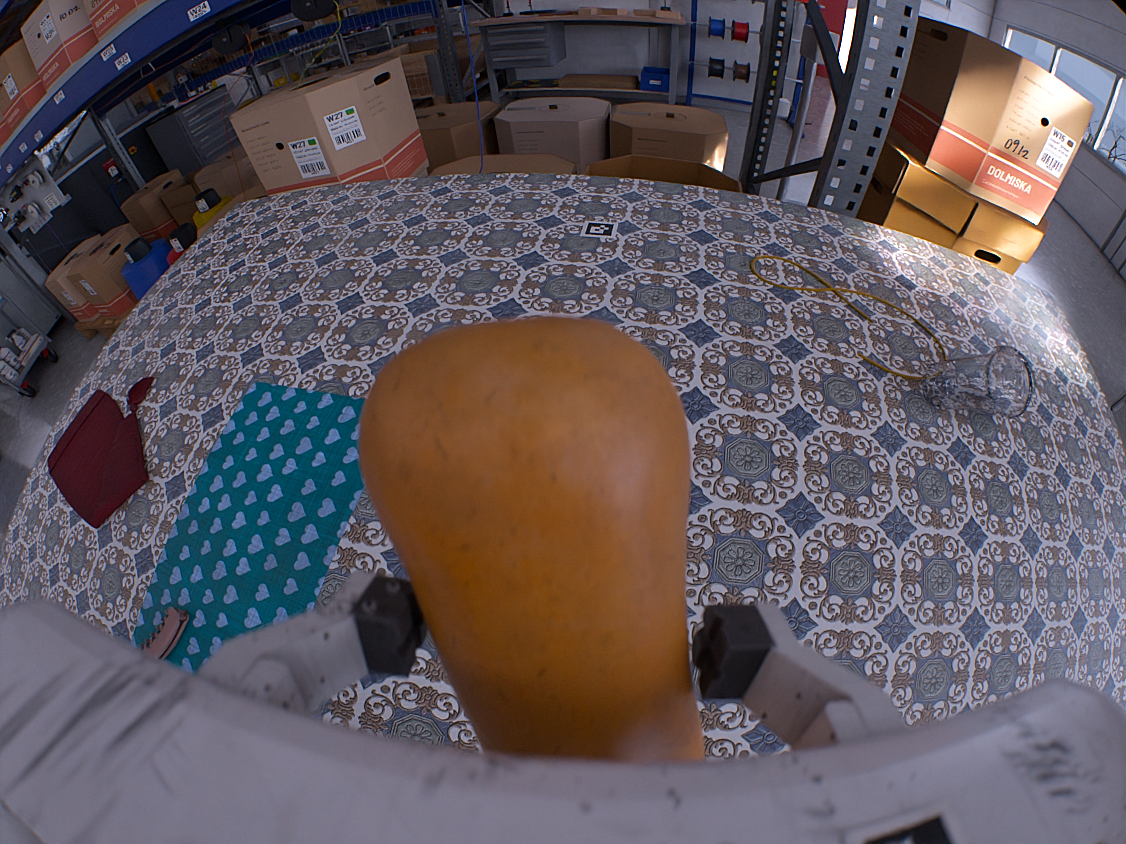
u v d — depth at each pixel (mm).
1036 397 419
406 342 516
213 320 592
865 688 56
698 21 2014
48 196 949
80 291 1432
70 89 431
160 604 362
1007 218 542
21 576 375
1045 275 1637
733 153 2172
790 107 1210
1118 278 1762
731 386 454
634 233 600
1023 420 403
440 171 1097
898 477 387
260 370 519
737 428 429
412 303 552
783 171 1057
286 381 504
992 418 410
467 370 60
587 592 63
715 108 2697
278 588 372
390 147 916
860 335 484
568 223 622
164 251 1430
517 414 58
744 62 2260
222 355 544
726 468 409
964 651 286
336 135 781
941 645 295
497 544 61
